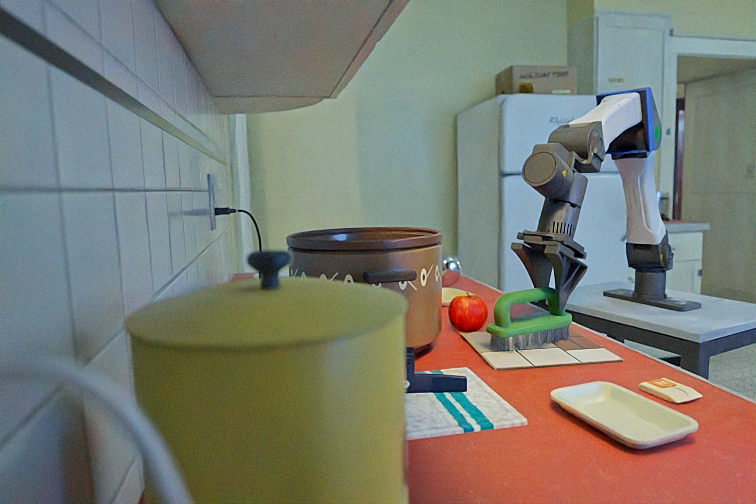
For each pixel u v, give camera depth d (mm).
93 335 340
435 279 765
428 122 3270
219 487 235
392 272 686
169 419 239
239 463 232
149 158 531
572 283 813
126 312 420
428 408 580
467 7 3234
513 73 2878
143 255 486
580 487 425
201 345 225
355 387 247
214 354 226
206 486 236
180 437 237
